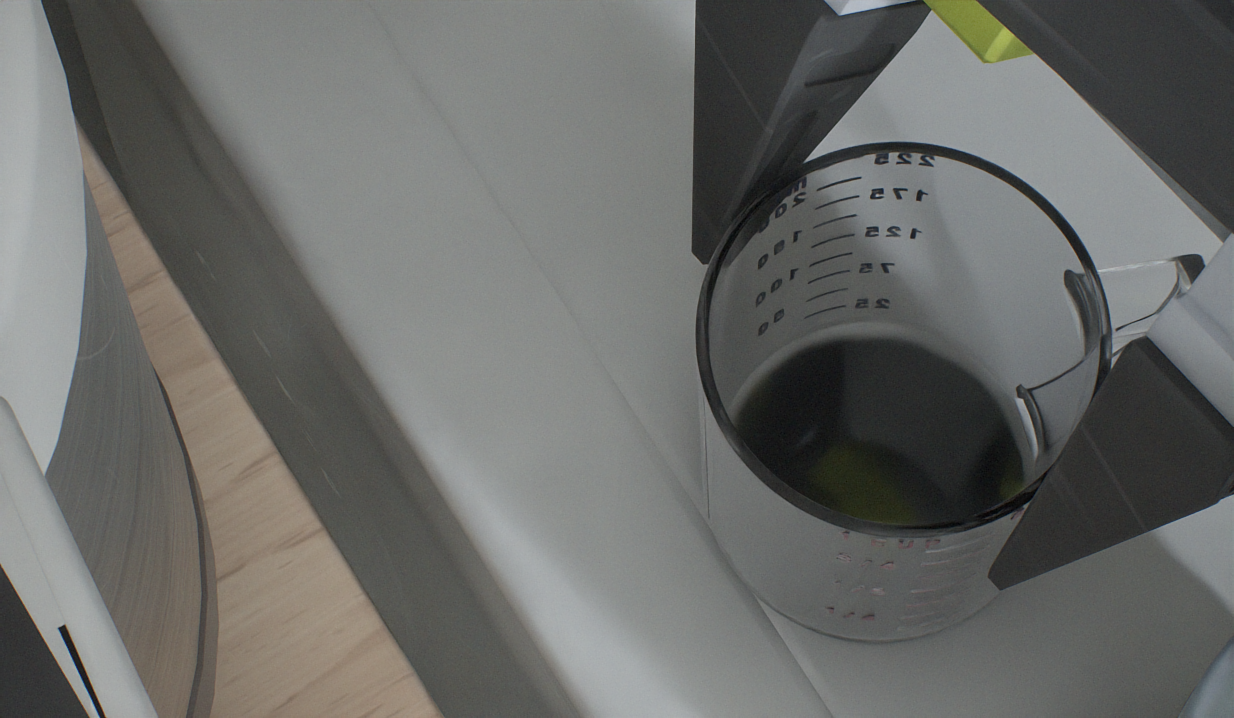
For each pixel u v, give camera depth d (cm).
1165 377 55.0
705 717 65.9
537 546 67.0
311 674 70.3
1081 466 57.0
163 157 81.1
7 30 46.6
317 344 73.1
